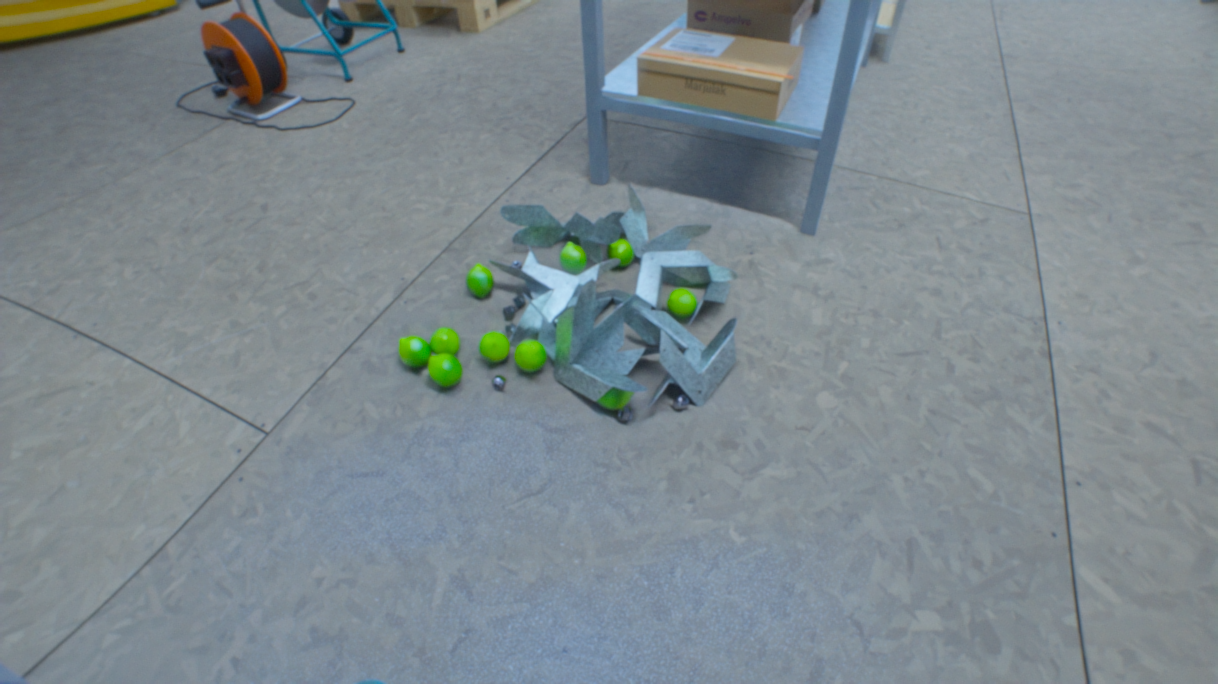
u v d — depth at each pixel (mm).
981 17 2357
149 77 2119
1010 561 719
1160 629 656
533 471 847
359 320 1077
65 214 1403
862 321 1041
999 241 1205
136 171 1559
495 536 776
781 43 1161
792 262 1160
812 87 1196
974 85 1814
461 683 643
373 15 2494
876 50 2032
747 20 1206
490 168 1448
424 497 818
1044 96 1757
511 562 750
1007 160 1457
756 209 1291
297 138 1643
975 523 760
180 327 1081
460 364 947
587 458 860
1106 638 649
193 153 1622
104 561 747
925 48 2061
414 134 1607
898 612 684
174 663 655
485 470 849
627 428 896
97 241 1309
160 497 816
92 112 1883
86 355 1033
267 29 1918
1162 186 1359
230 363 1008
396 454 870
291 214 1347
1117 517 755
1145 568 705
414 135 1602
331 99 1831
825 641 665
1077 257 1164
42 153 1659
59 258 1263
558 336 941
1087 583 694
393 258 1205
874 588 707
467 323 1062
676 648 669
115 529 780
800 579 722
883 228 1239
